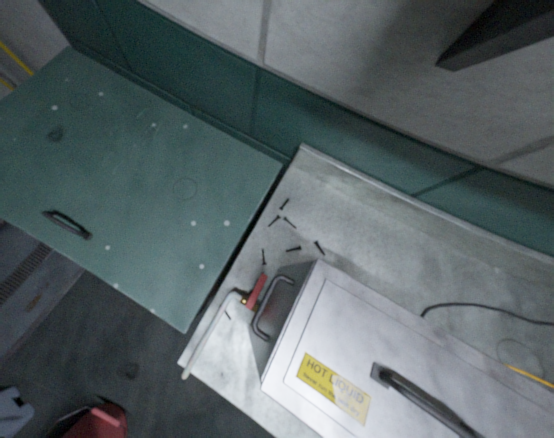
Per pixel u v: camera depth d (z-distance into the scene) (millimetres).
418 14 273
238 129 650
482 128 338
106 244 528
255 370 478
